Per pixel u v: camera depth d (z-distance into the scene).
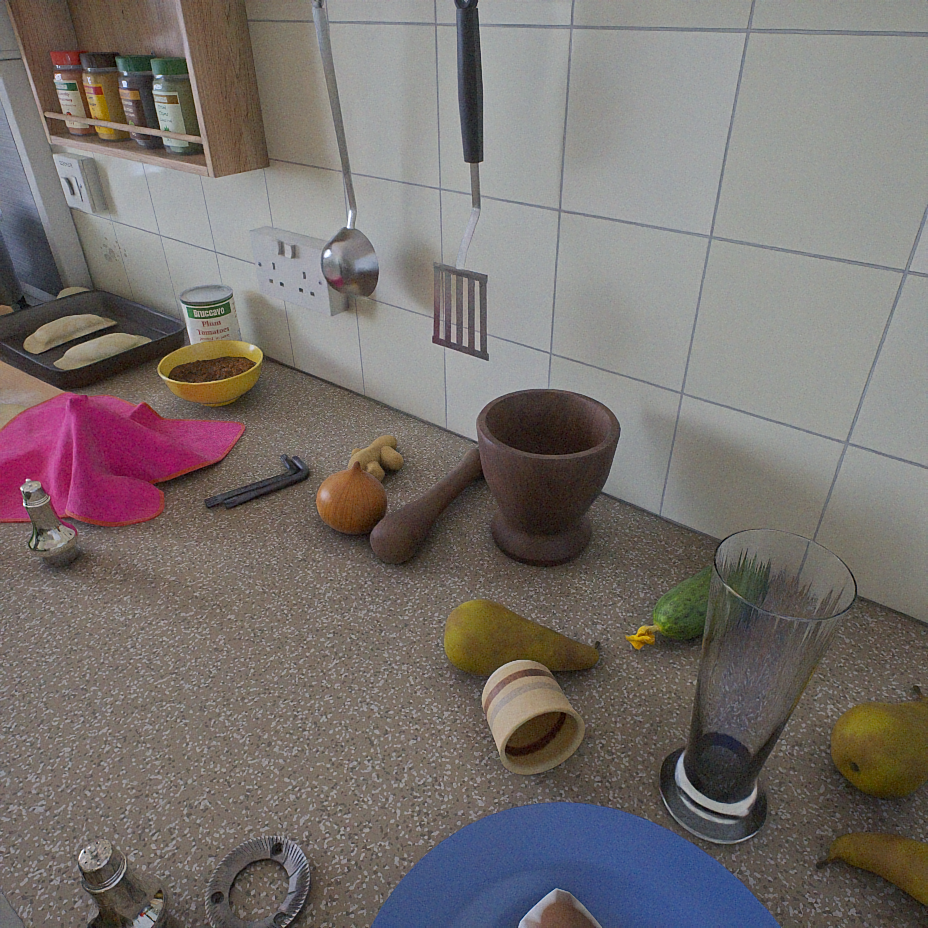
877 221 0.521
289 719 0.556
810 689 0.576
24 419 0.898
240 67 0.832
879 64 0.479
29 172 1.238
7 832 0.483
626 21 0.567
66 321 1.166
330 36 0.757
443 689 0.579
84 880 0.380
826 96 0.506
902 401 0.564
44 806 0.498
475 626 0.558
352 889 0.450
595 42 0.589
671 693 0.574
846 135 0.509
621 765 0.521
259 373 0.977
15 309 1.431
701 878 0.435
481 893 0.432
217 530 0.753
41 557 0.703
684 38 0.546
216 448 0.885
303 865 0.456
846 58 0.489
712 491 0.712
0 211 1.287
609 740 0.538
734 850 0.469
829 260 0.552
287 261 0.920
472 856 0.447
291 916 0.431
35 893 0.450
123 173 1.136
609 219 0.651
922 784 0.473
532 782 0.510
